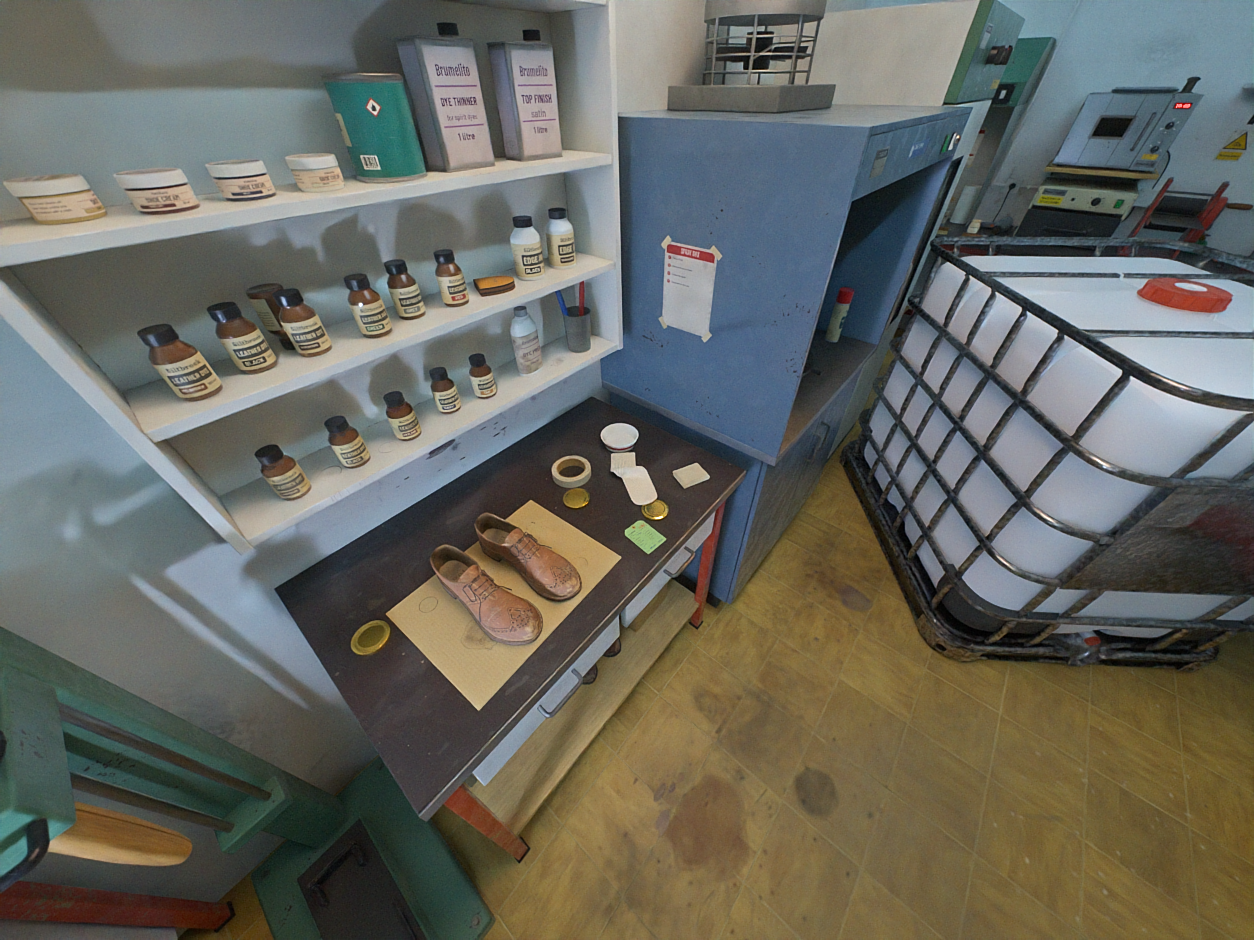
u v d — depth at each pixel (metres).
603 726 1.344
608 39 0.813
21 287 0.510
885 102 1.372
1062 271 1.554
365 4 0.655
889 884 1.192
